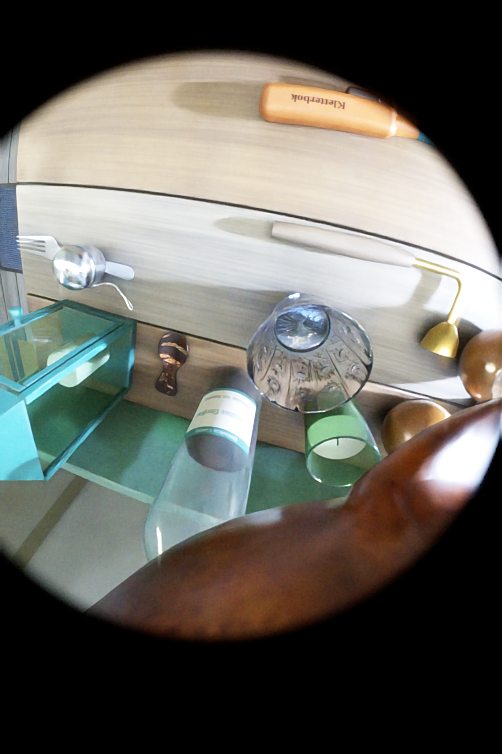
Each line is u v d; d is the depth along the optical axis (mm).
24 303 1495
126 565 395
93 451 302
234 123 214
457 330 239
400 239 221
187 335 321
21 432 191
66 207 285
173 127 226
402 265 217
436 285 228
